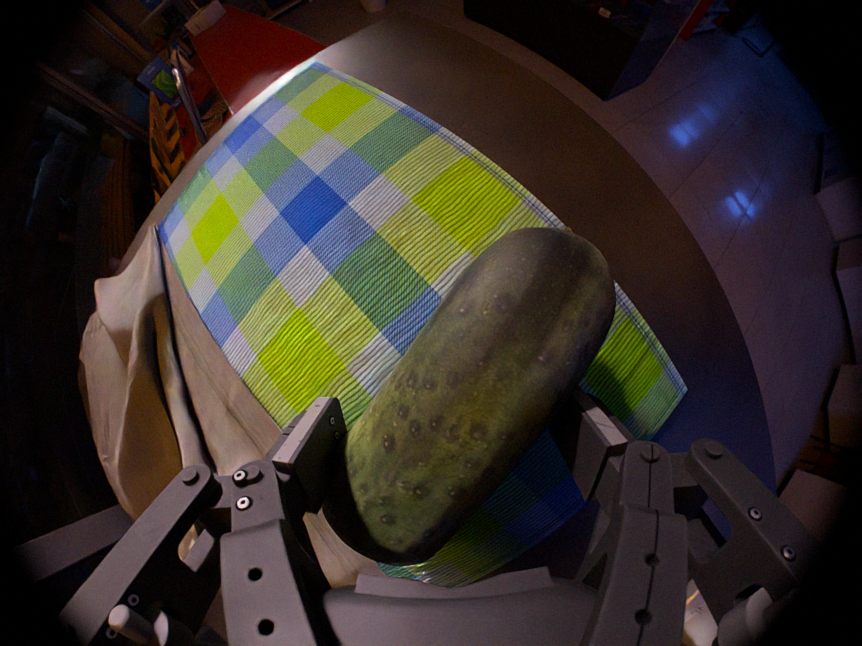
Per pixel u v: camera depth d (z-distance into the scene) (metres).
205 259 0.143
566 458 0.073
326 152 0.135
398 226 0.126
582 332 0.064
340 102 0.138
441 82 0.133
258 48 0.289
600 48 0.699
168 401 0.129
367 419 0.081
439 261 0.122
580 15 0.612
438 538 0.066
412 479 0.067
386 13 1.218
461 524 0.069
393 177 0.128
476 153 0.124
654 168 0.923
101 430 0.165
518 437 0.065
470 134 0.128
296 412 0.127
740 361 0.096
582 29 0.676
